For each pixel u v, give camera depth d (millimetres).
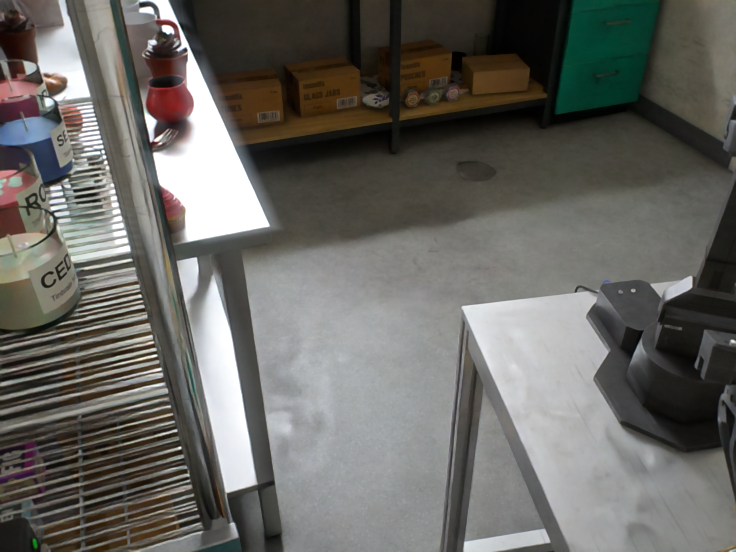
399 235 2800
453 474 1338
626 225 2844
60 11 2076
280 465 1894
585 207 2960
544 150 3391
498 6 3727
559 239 2766
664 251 2693
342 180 3169
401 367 2194
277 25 3444
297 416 2035
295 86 3219
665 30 3415
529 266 2622
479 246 2732
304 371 2184
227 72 3492
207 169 1342
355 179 3175
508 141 3474
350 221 2888
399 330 2336
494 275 2579
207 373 1864
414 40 3730
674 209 2941
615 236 2780
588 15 3259
